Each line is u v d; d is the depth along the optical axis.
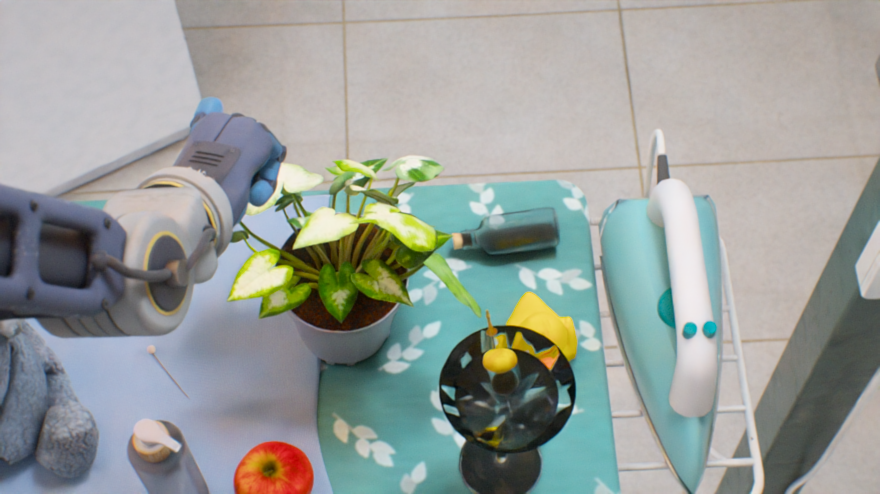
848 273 1.220
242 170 0.948
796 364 1.399
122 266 0.781
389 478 1.308
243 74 2.599
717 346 1.329
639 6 2.668
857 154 2.520
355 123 2.552
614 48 2.625
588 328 1.376
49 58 2.186
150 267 0.813
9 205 0.711
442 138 2.537
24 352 1.272
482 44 2.630
